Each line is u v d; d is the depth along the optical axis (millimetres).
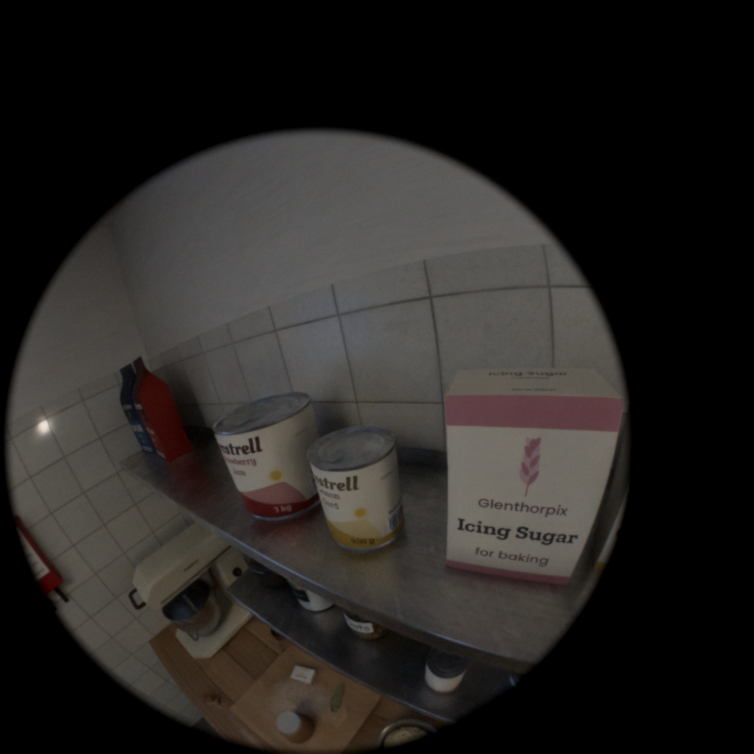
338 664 464
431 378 381
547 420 157
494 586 228
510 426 174
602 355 222
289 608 615
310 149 300
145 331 900
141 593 786
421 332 358
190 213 502
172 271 640
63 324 714
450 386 205
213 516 462
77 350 772
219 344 646
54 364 714
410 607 239
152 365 970
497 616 200
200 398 832
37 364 664
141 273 747
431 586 253
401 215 296
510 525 206
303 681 745
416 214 285
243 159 363
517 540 208
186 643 943
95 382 837
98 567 863
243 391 673
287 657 868
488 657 177
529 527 196
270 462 376
